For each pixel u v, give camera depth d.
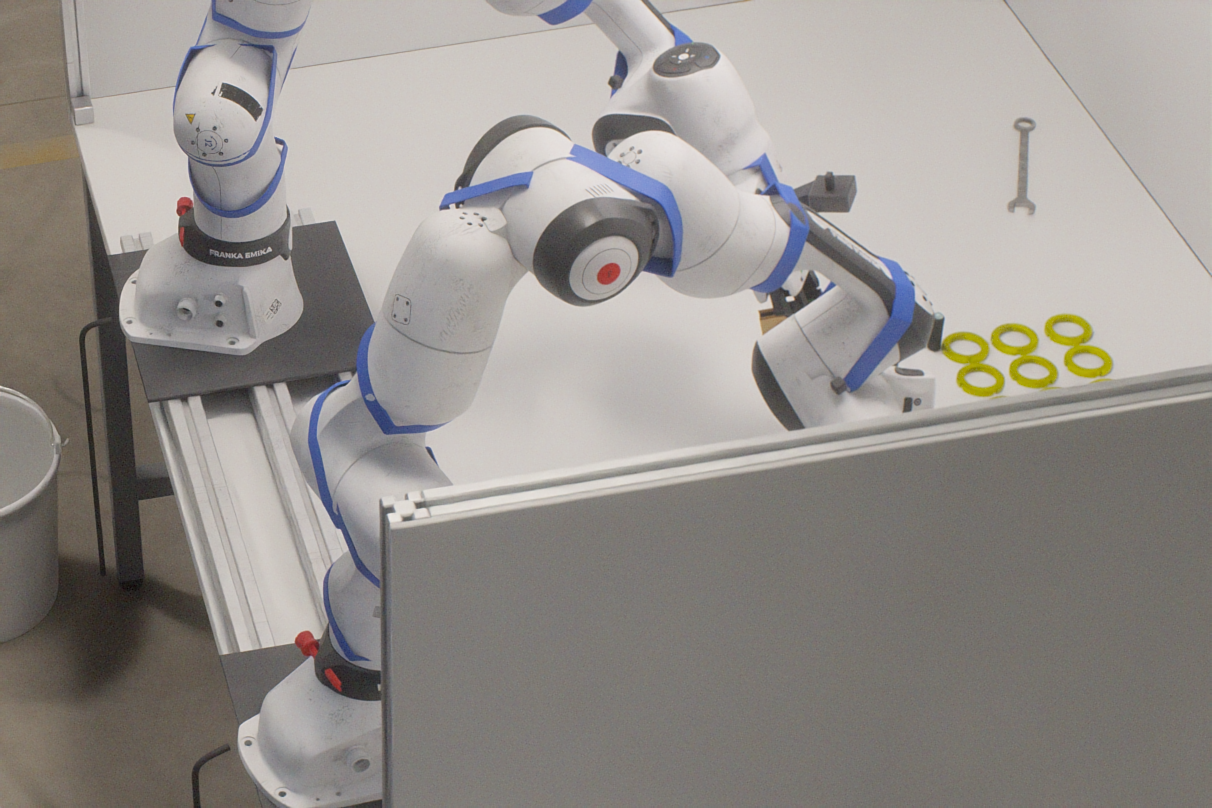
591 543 2.146
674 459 2.142
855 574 2.209
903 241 3.760
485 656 2.202
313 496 3.416
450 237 2.728
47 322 5.196
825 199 3.206
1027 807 2.410
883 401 2.976
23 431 4.624
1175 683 2.342
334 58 4.155
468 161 2.810
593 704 2.253
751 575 2.192
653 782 2.320
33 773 4.385
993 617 2.262
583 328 3.675
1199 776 2.419
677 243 2.757
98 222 3.951
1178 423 2.162
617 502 2.124
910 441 2.137
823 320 2.955
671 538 2.155
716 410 3.540
